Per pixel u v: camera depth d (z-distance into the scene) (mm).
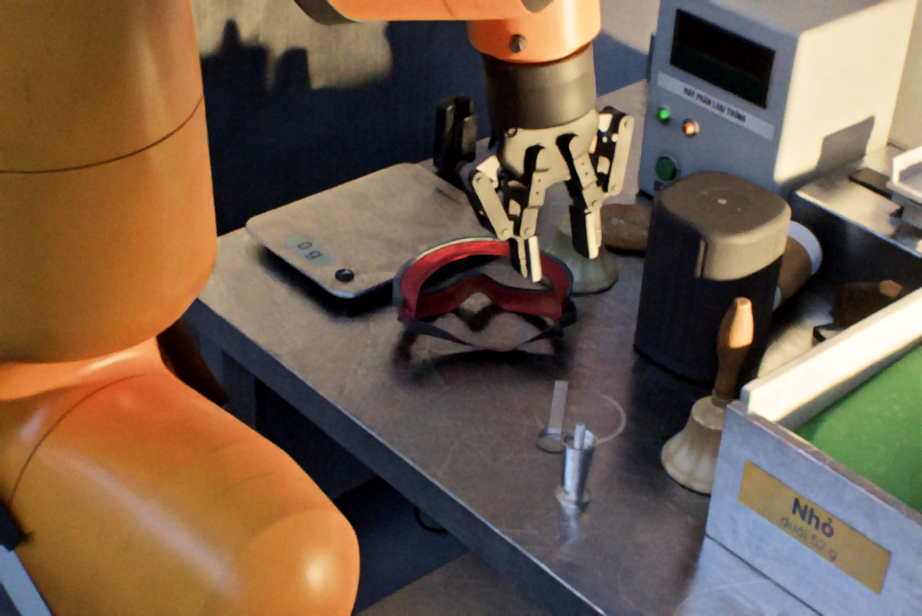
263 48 1832
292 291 1520
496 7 942
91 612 649
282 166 1933
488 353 1450
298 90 1895
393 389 1398
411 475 1320
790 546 1189
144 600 629
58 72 541
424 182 1669
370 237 1573
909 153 1520
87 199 569
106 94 552
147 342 713
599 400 1398
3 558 690
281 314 1488
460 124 1684
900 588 1119
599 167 1169
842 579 1159
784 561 1200
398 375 1416
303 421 2168
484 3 940
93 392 684
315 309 1497
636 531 1258
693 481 1300
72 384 683
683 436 1317
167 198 591
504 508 1274
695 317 1392
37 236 573
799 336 1494
